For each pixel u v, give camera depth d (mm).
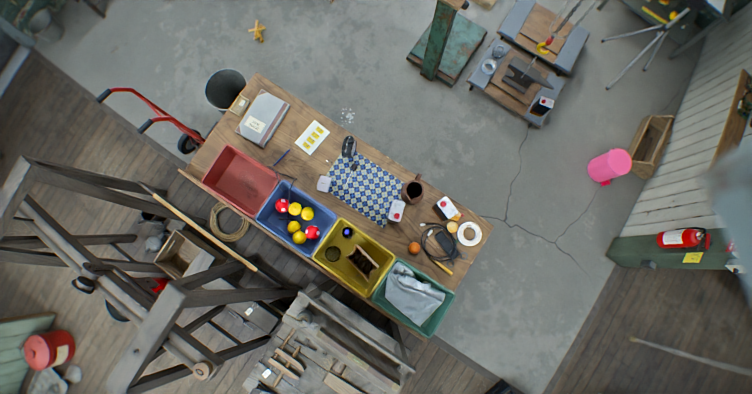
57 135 3072
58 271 2911
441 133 3066
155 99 3110
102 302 2879
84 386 2784
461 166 3029
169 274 2676
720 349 2817
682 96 3120
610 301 2882
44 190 3005
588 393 2786
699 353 2817
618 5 3239
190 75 3138
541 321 2865
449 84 3060
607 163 2739
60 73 3153
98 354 2822
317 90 3116
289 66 3145
